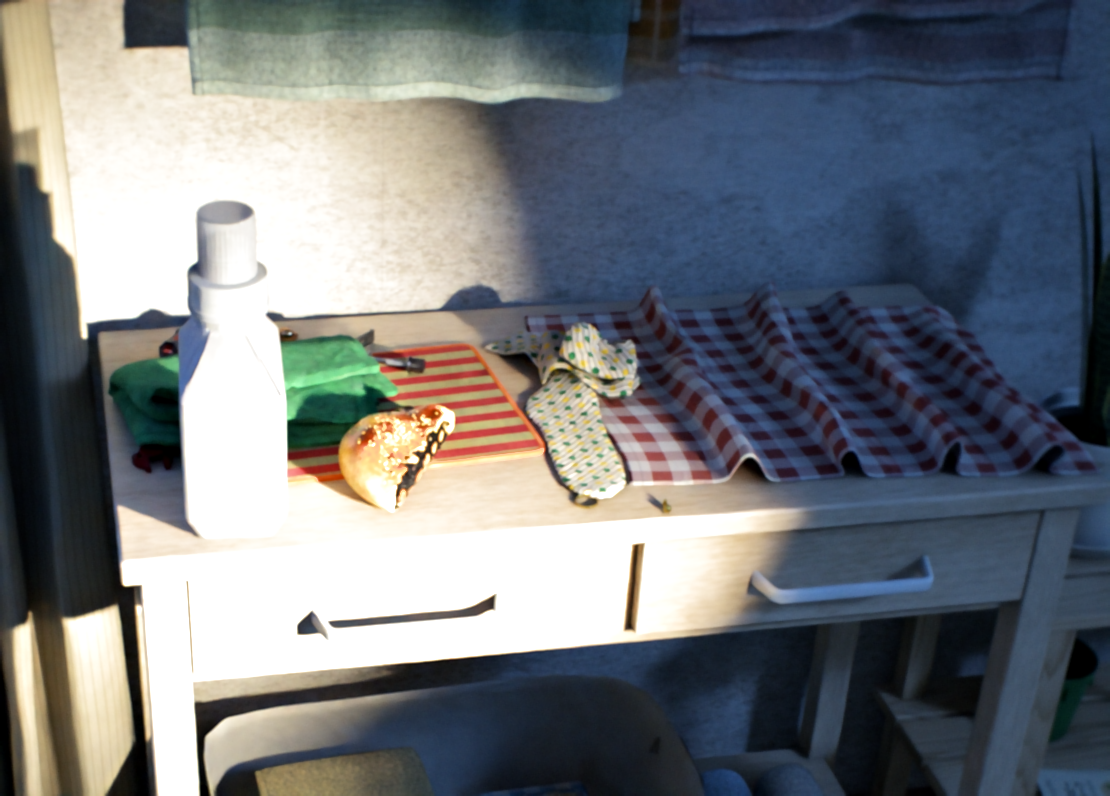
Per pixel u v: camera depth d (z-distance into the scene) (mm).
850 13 1363
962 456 1534
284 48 1286
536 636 1534
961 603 1599
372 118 1700
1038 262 1914
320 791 1880
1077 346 1979
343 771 1910
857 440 1592
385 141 1714
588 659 2087
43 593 1829
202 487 1399
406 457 1484
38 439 1719
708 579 1535
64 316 1650
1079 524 1845
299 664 1505
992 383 1623
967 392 1653
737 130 1773
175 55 1636
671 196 1797
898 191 1840
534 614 1522
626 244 1816
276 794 1876
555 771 2084
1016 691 1667
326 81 1306
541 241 1798
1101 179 1874
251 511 1417
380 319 1784
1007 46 1412
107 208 1700
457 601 1500
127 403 1585
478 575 1490
